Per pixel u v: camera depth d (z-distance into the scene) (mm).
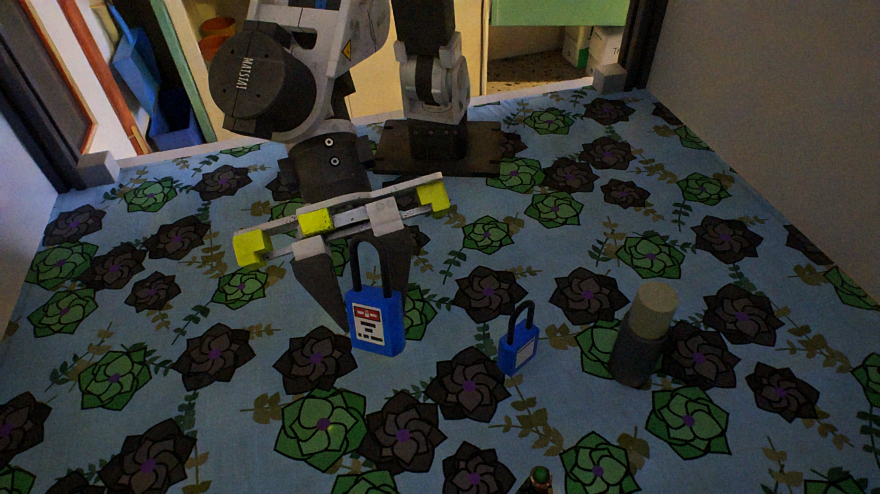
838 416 472
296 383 523
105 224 706
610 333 547
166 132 1898
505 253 634
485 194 712
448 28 613
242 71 338
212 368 540
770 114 644
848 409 477
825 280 582
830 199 587
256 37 336
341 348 550
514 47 2448
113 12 1529
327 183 392
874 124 521
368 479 454
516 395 503
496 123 814
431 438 477
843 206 573
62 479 466
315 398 511
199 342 564
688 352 527
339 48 366
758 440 461
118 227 700
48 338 576
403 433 482
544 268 614
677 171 727
